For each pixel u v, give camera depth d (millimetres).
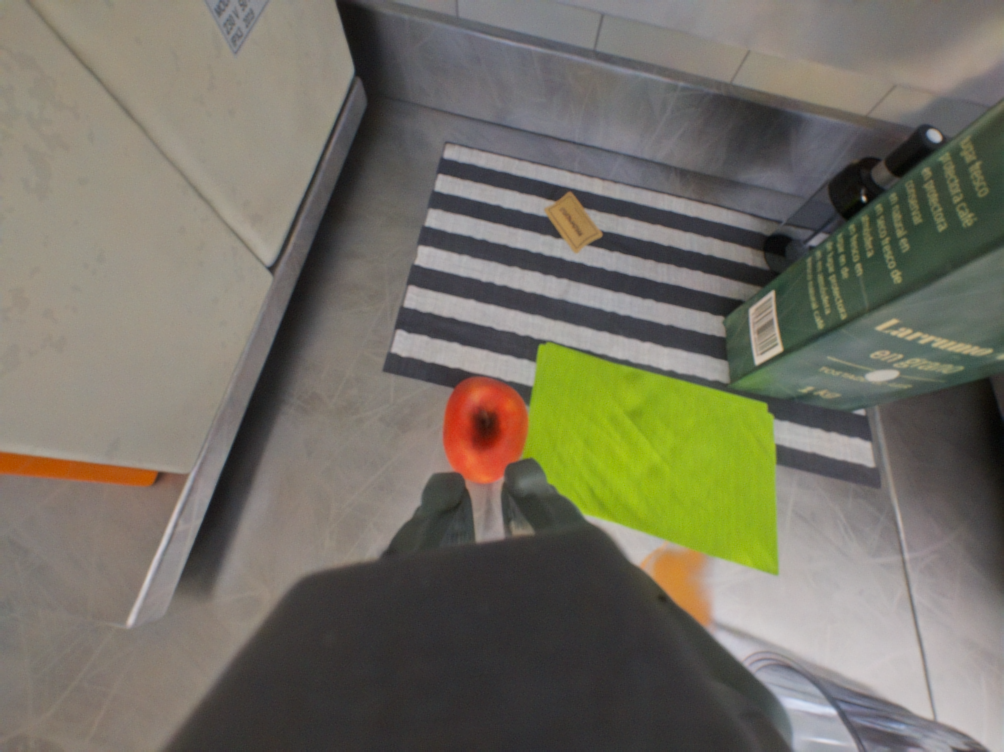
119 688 225
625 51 332
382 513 269
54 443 151
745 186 407
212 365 226
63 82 136
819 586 277
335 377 299
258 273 254
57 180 139
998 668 269
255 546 255
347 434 285
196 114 190
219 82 201
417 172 375
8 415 136
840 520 295
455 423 237
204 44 189
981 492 313
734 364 319
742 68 325
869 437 320
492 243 353
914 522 299
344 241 341
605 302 342
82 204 148
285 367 298
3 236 127
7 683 221
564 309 336
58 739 215
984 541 299
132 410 181
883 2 234
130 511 216
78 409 158
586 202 379
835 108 337
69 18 136
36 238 136
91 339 159
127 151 161
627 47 329
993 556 296
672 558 275
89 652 229
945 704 259
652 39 320
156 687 226
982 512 307
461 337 318
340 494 270
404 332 315
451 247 348
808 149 361
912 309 189
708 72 333
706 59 325
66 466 173
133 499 219
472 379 254
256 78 225
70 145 141
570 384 310
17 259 132
